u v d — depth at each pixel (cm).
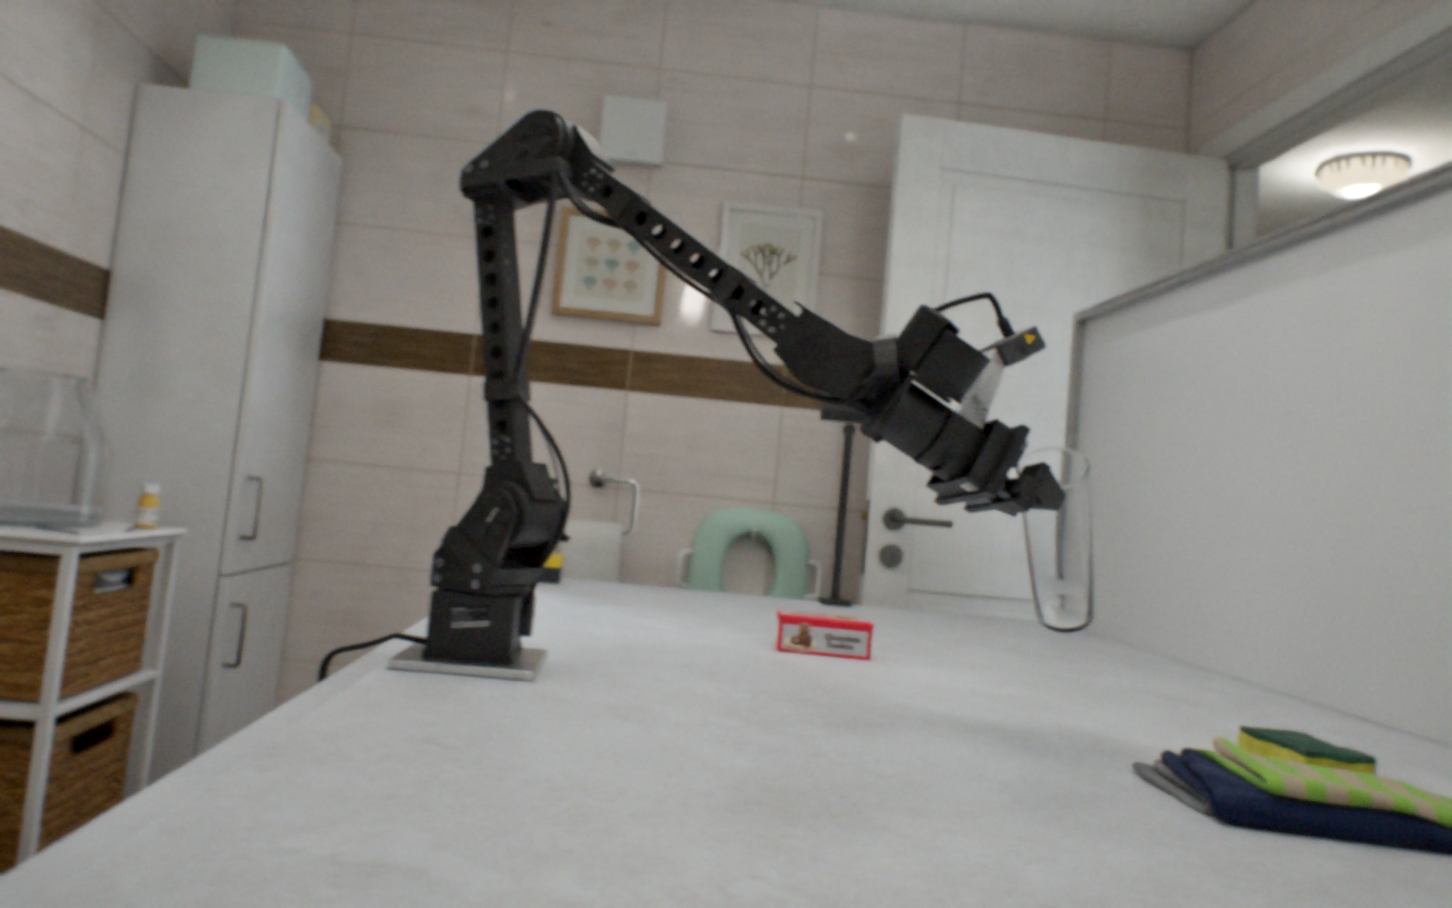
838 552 208.1
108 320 213.5
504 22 264.5
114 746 175.3
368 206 259.2
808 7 269.1
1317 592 135.6
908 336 87.8
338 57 261.7
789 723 91.8
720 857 56.1
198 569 210.8
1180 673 151.6
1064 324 242.8
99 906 43.2
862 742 87.0
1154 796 78.1
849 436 209.9
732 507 258.4
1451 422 115.9
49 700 151.3
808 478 260.0
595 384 259.0
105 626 167.8
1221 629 156.5
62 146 193.6
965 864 58.7
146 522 179.2
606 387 259.0
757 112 266.3
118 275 214.3
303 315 240.7
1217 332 166.0
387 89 261.7
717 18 267.6
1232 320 162.0
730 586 257.0
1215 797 72.7
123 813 55.1
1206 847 66.3
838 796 70.1
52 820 157.8
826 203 265.5
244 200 216.8
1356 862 66.1
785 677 115.8
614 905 48.3
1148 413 186.1
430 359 257.2
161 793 58.8
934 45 270.1
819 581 251.7
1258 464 151.4
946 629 181.4
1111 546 195.3
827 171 266.1
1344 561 131.0
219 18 253.1
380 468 254.6
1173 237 248.2
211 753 67.4
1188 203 248.7
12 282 182.8
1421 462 119.7
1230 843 67.7
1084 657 159.9
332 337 256.4
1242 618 151.5
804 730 89.5
